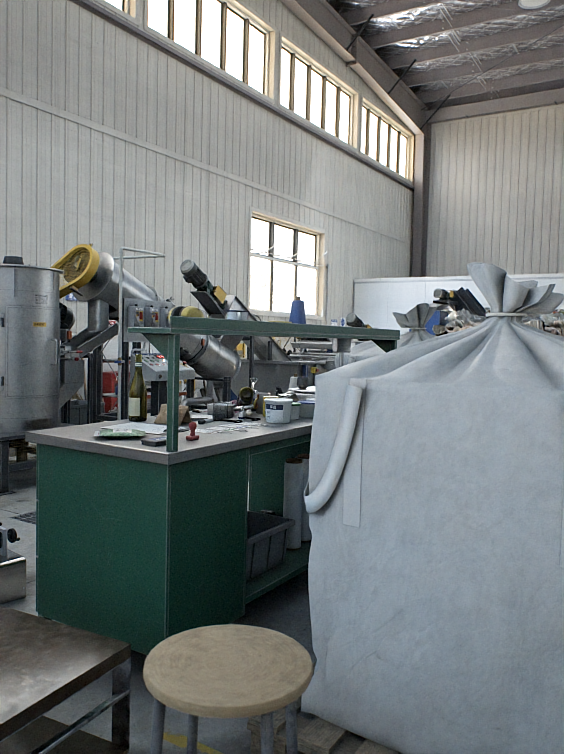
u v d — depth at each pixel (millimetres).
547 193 18135
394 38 15697
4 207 8272
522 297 1961
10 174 8320
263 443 2685
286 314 14054
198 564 2397
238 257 12496
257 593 2742
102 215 9612
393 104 17528
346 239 16293
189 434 2634
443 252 19742
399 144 19110
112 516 2378
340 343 3705
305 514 3385
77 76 9121
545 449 1547
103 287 5968
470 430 1638
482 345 1898
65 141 8992
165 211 10738
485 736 1638
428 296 15690
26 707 1407
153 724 1138
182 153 11031
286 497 3262
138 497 2306
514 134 18547
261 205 13083
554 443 1538
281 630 2805
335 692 1888
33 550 3744
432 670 1693
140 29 10077
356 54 15357
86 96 9267
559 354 1697
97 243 9577
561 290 14117
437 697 1699
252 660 1216
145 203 10354
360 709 1830
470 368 1735
